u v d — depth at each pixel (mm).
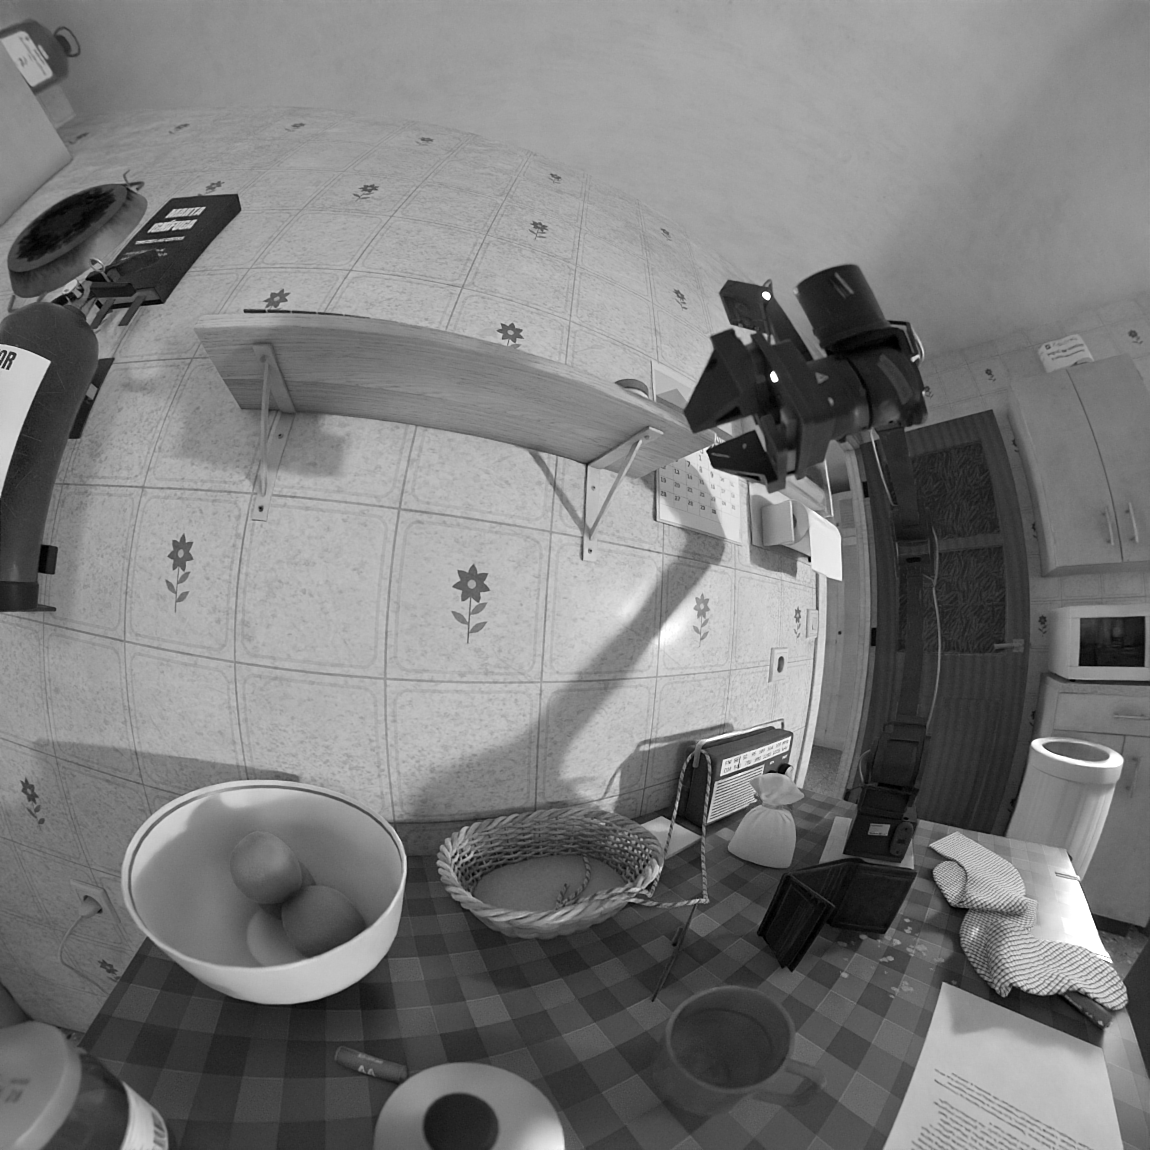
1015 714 512
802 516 636
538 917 212
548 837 401
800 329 1133
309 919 135
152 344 166
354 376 271
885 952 113
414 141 322
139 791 159
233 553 279
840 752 2222
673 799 567
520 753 439
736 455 241
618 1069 79
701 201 631
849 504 2408
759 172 442
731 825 456
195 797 163
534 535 463
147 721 190
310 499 329
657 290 632
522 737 442
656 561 559
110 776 133
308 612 327
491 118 349
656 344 604
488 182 428
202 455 248
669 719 562
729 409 171
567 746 472
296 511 321
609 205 601
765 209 582
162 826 108
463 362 274
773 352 149
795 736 795
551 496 477
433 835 372
